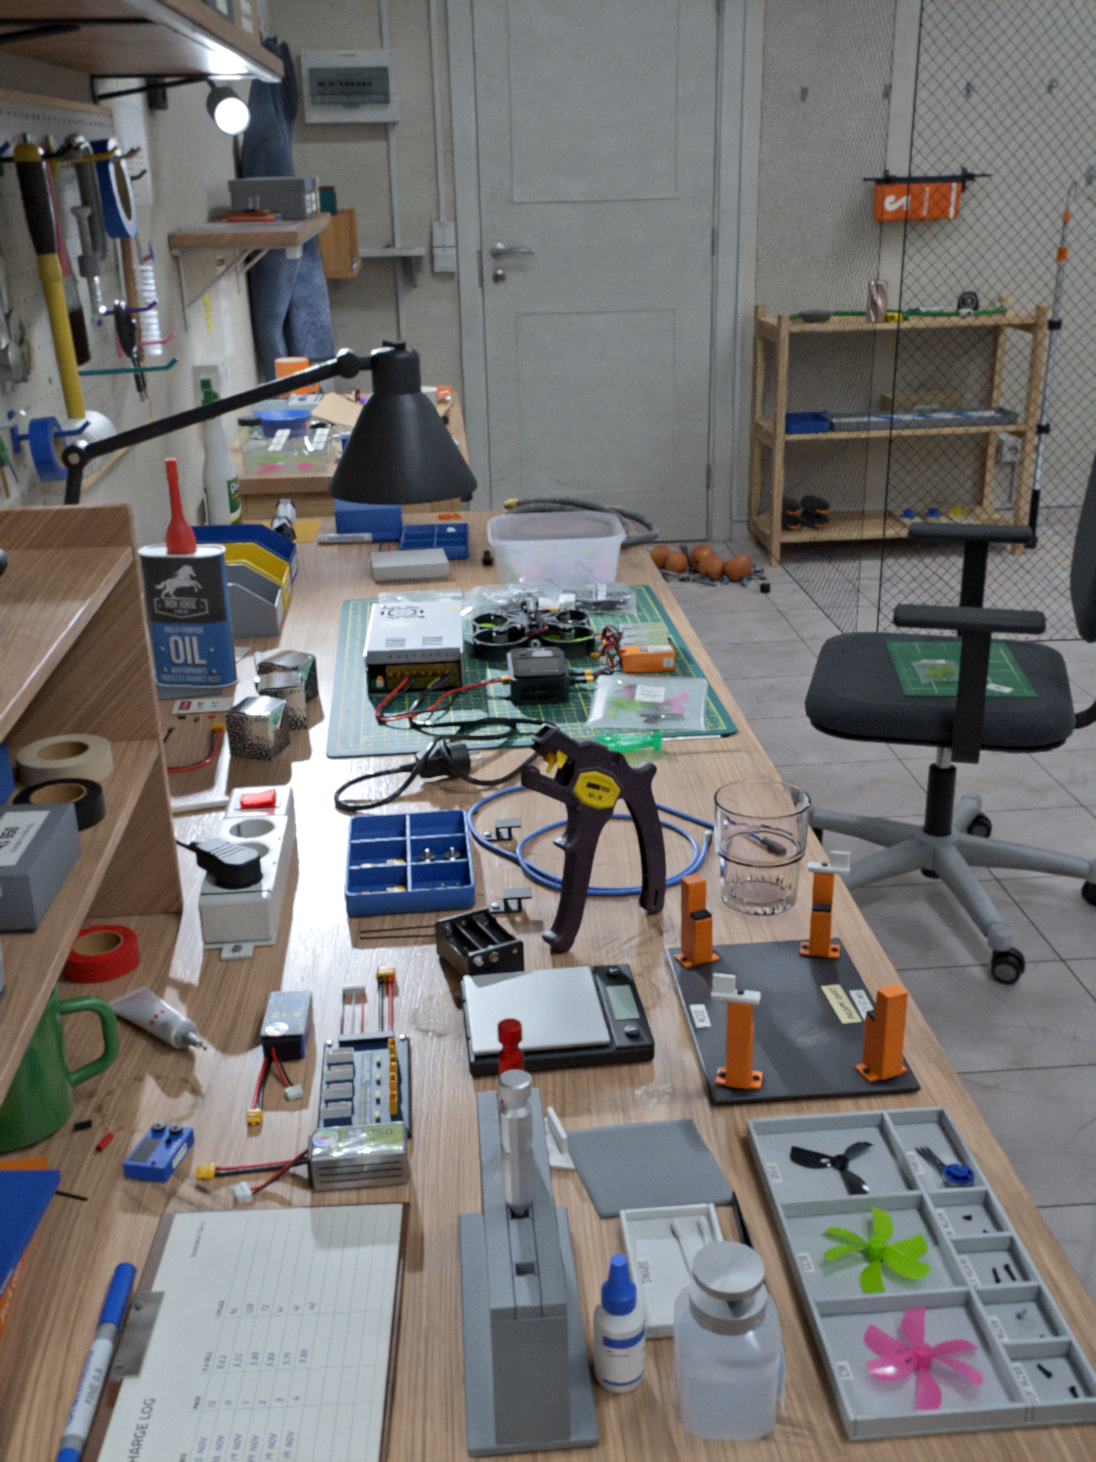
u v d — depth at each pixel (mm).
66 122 1711
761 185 4835
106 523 1101
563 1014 1032
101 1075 1011
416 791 1454
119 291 1949
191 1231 852
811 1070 985
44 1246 853
